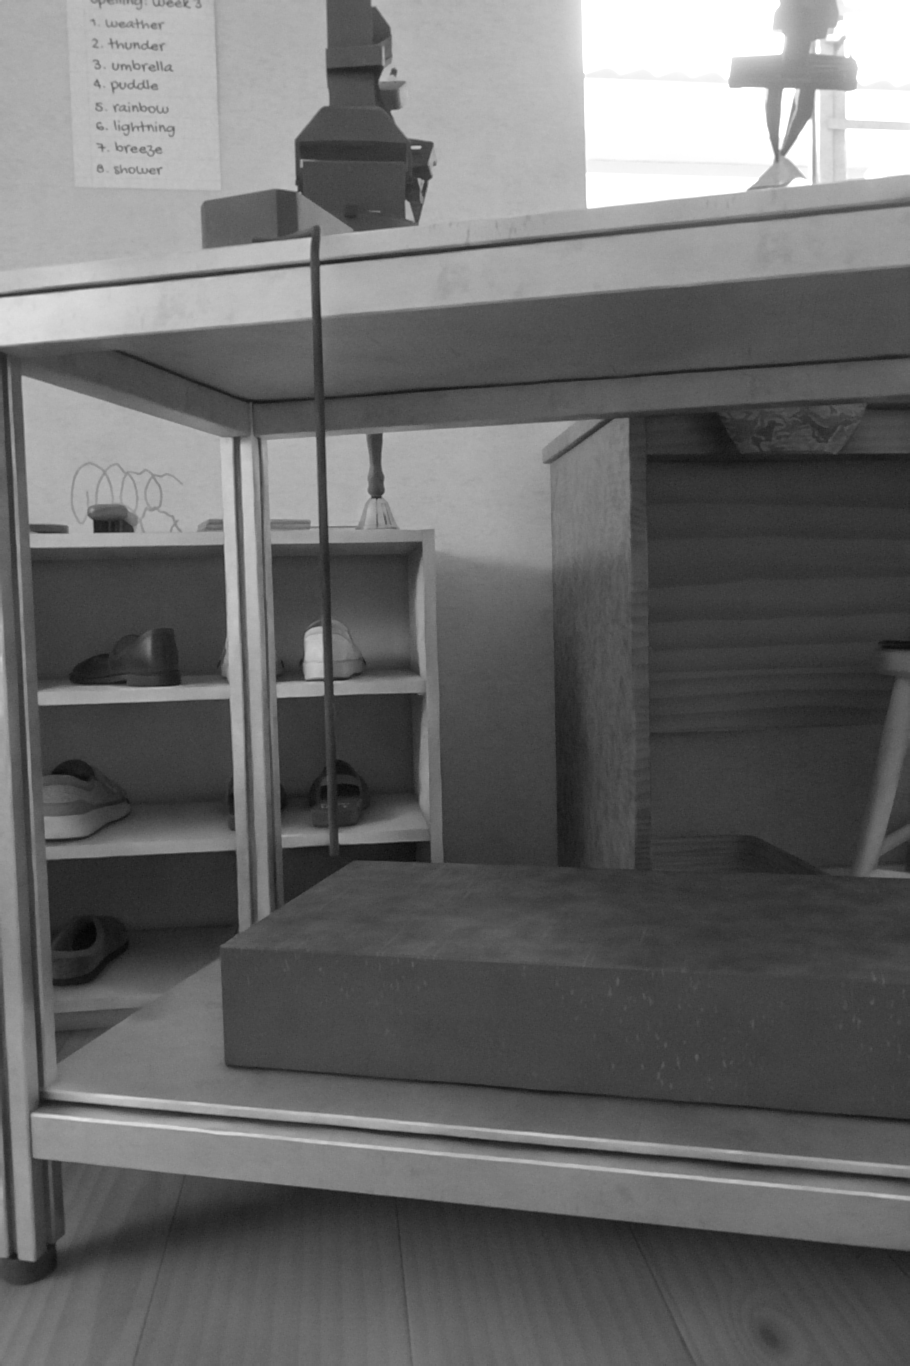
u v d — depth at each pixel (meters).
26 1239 0.860
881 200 0.663
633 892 1.034
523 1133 0.780
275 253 0.755
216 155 1.655
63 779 1.399
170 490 1.679
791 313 0.913
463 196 1.707
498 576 1.753
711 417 1.243
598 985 0.827
